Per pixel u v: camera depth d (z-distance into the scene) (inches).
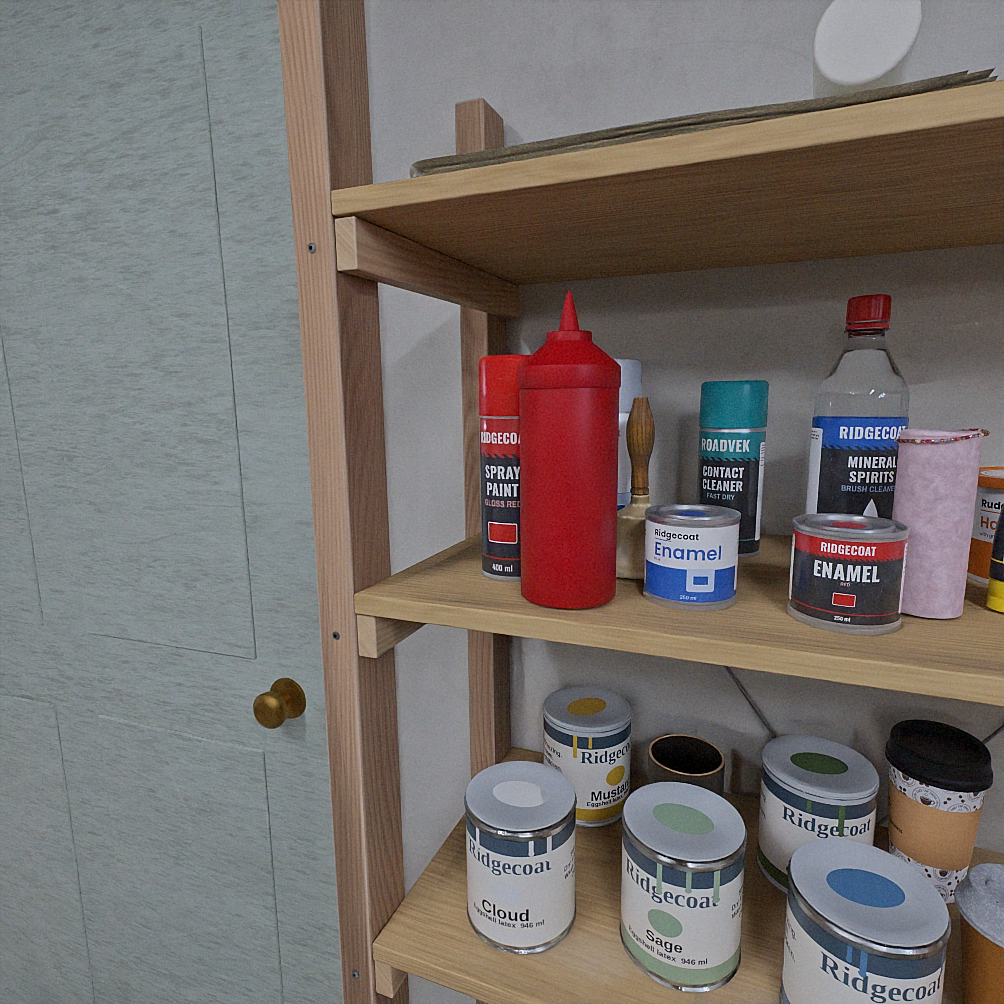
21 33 33.50
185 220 31.71
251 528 33.73
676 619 18.33
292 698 34.36
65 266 34.97
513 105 30.81
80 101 32.72
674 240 22.74
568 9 29.18
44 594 40.42
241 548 34.00
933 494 17.46
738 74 27.06
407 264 21.82
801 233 22.04
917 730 26.28
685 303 29.31
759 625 17.79
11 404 38.45
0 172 35.67
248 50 29.12
